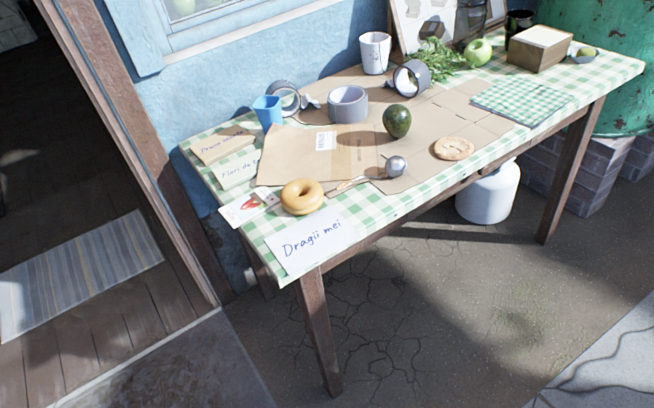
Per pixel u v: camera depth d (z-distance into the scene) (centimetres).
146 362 152.1
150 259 187.7
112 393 145.3
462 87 116.1
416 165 95.0
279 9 119.2
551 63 116.8
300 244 82.6
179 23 108.5
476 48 120.7
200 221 137.7
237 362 147.4
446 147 96.8
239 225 89.0
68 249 199.5
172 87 108.9
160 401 141.0
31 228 215.4
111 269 186.8
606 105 144.4
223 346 152.6
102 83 98.0
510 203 171.6
